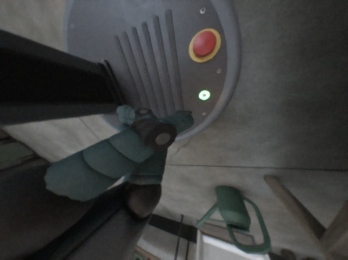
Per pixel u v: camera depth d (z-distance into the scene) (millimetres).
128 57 158
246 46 246
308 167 370
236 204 482
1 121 85
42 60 107
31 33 422
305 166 372
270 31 222
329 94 248
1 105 85
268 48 237
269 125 331
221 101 152
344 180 355
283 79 259
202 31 114
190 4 107
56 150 1325
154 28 127
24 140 1586
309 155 345
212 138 432
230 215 450
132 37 141
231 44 114
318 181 389
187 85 154
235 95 313
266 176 447
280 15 206
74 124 757
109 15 135
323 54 217
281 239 749
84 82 145
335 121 273
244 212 453
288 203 329
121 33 142
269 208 583
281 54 236
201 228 1244
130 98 203
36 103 103
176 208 1113
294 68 242
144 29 130
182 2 108
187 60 136
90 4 135
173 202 1035
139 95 192
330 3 183
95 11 137
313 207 472
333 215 461
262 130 347
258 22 220
